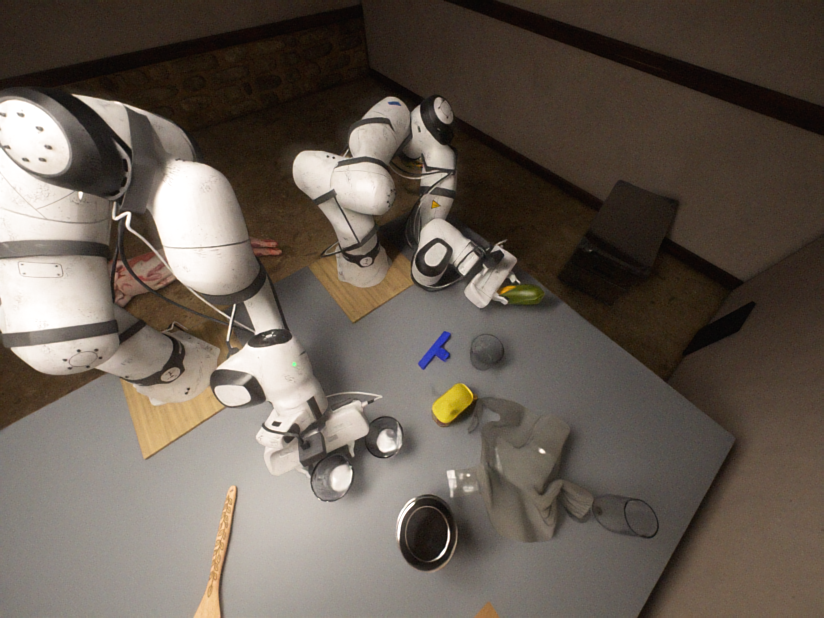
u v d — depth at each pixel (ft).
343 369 2.613
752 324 4.555
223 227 1.347
